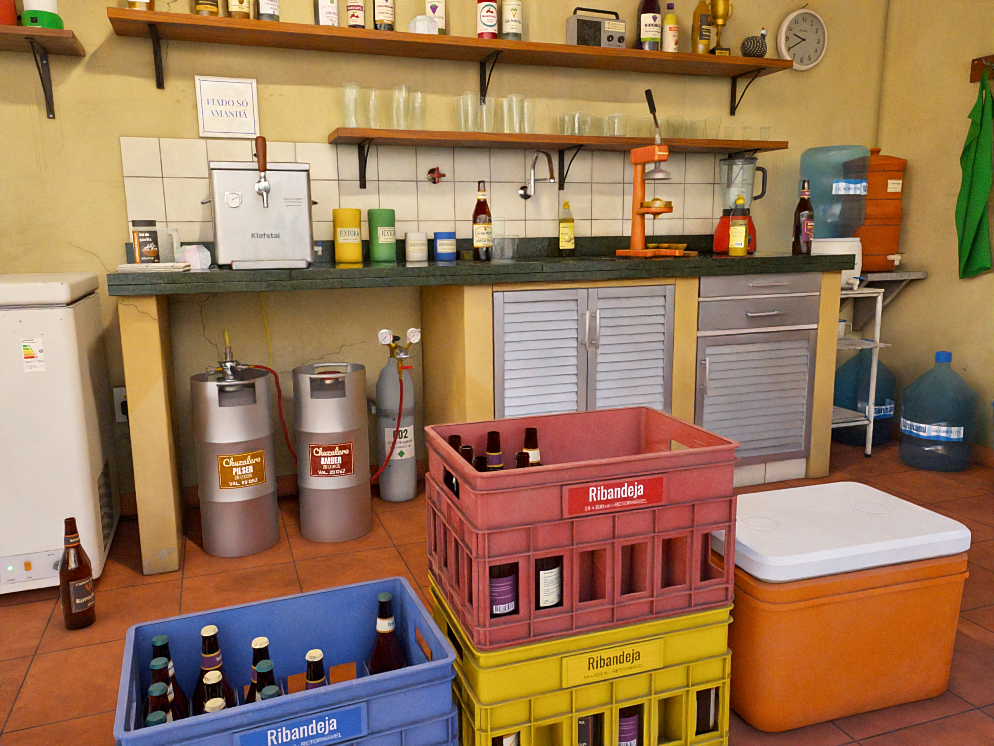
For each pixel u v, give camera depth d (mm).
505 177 3111
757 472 3085
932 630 1644
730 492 1415
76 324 2132
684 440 1563
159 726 1123
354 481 2562
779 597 1503
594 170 3237
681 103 3334
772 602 1505
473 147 3043
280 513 2839
